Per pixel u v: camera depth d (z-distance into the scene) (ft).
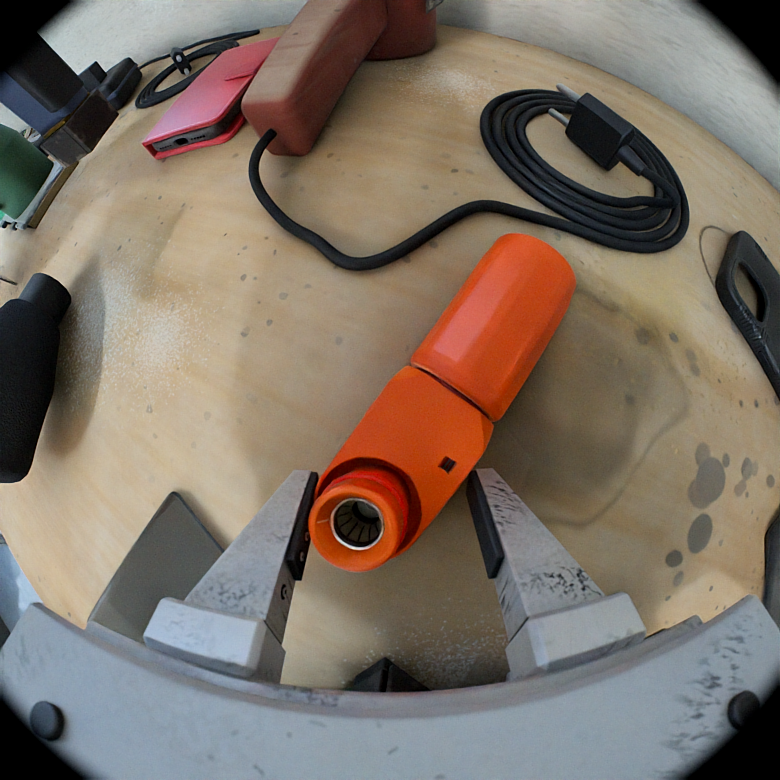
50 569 0.375
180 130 0.451
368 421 0.280
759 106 0.241
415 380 0.278
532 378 0.366
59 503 0.398
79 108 0.300
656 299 0.366
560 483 0.340
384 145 0.458
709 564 0.282
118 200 0.525
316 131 0.437
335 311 0.405
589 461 0.341
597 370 0.360
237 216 0.457
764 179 0.390
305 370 0.394
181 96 0.494
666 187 0.315
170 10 0.555
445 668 0.307
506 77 0.486
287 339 0.404
